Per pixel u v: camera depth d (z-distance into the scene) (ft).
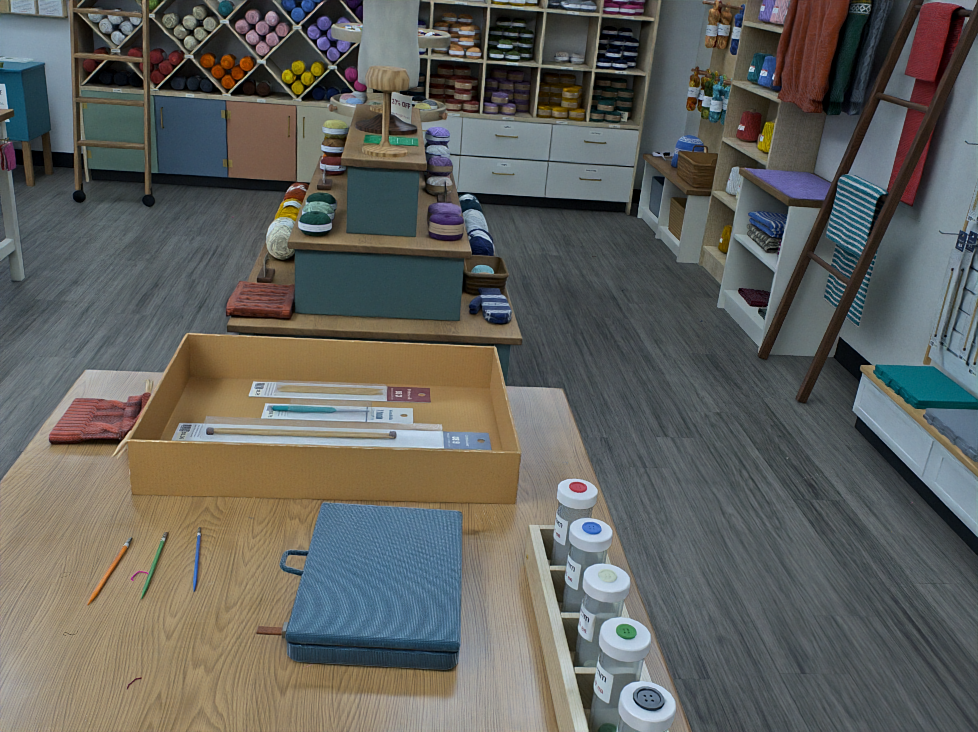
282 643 2.979
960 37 10.583
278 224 11.204
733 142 16.358
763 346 13.530
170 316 13.244
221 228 17.422
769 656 7.620
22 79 18.146
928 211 11.691
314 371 4.725
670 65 20.940
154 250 15.899
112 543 3.386
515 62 19.619
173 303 13.715
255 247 16.528
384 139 9.561
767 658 7.596
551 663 2.887
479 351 4.758
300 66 19.365
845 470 10.692
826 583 8.625
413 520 3.480
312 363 4.706
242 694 2.764
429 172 11.536
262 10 19.709
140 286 14.249
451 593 3.101
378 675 2.884
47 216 17.192
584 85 20.576
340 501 3.768
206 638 2.971
